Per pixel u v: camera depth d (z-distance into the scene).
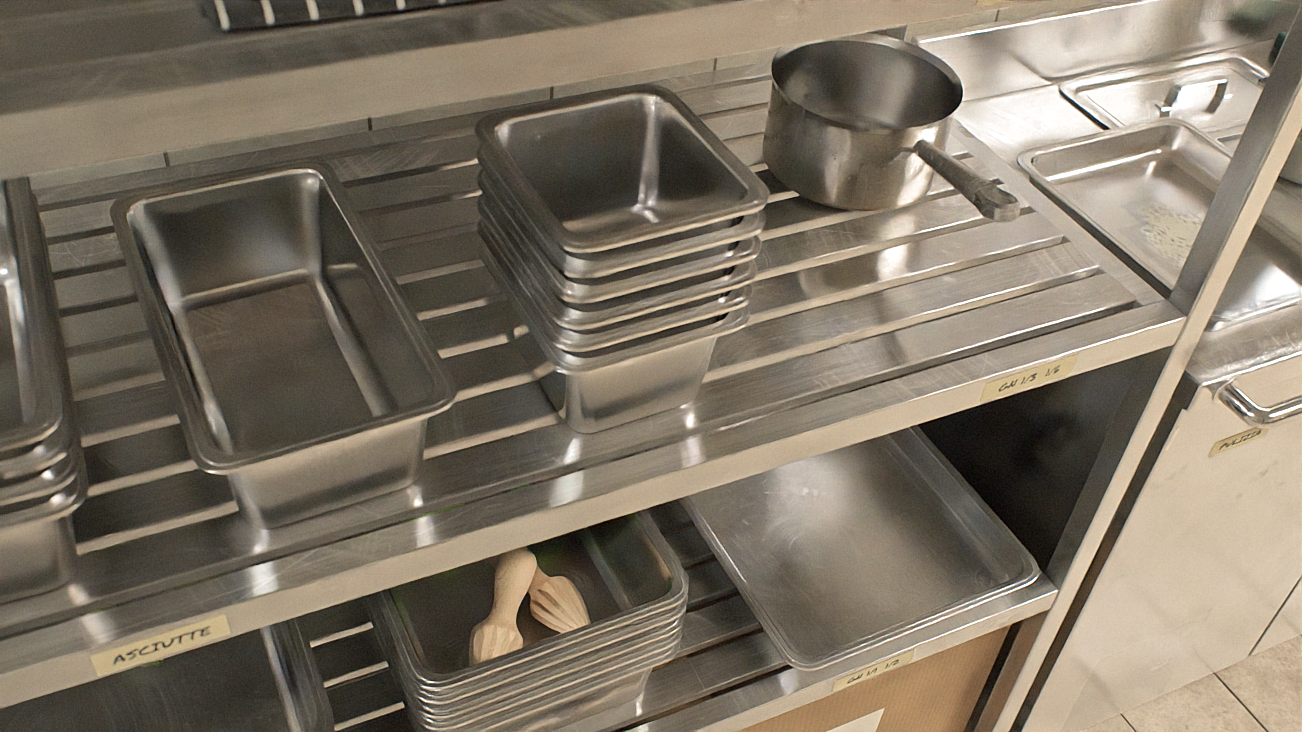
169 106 0.591
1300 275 1.367
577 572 1.266
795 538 1.432
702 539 1.422
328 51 0.621
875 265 1.159
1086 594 1.481
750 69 1.414
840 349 1.068
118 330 1.020
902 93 1.303
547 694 1.143
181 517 0.884
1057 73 1.638
